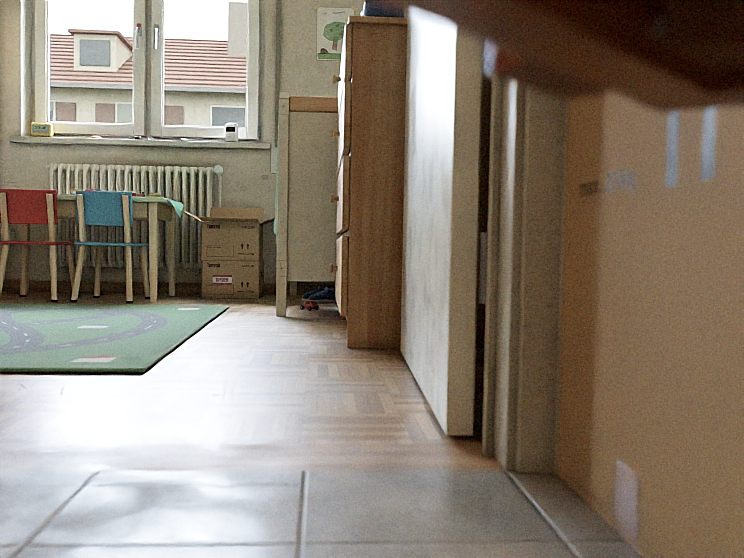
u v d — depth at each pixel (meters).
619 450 0.678
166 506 0.726
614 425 0.690
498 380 0.906
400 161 1.895
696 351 0.542
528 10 0.180
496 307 0.920
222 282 3.609
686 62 0.253
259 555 0.615
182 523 0.682
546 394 0.852
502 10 0.180
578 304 0.791
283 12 3.940
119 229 3.837
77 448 0.925
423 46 1.376
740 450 0.484
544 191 0.842
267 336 2.120
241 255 3.613
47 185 3.895
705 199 0.533
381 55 1.880
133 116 3.999
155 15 3.974
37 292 3.813
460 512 0.724
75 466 0.850
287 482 0.807
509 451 0.865
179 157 3.936
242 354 1.757
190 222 3.856
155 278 3.316
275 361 1.659
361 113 1.883
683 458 0.559
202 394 1.276
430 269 1.202
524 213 0.843
